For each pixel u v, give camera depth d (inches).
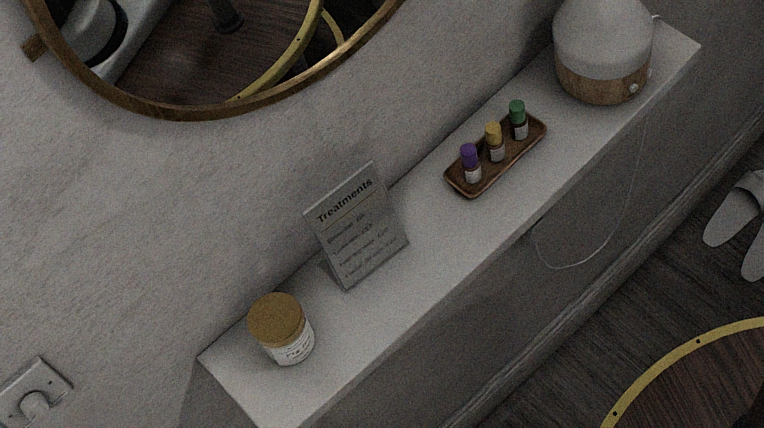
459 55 45.16
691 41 45.23
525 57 48.59
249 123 40.06
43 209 36.86
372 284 46.90
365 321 46.12
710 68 64.26
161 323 45.77
